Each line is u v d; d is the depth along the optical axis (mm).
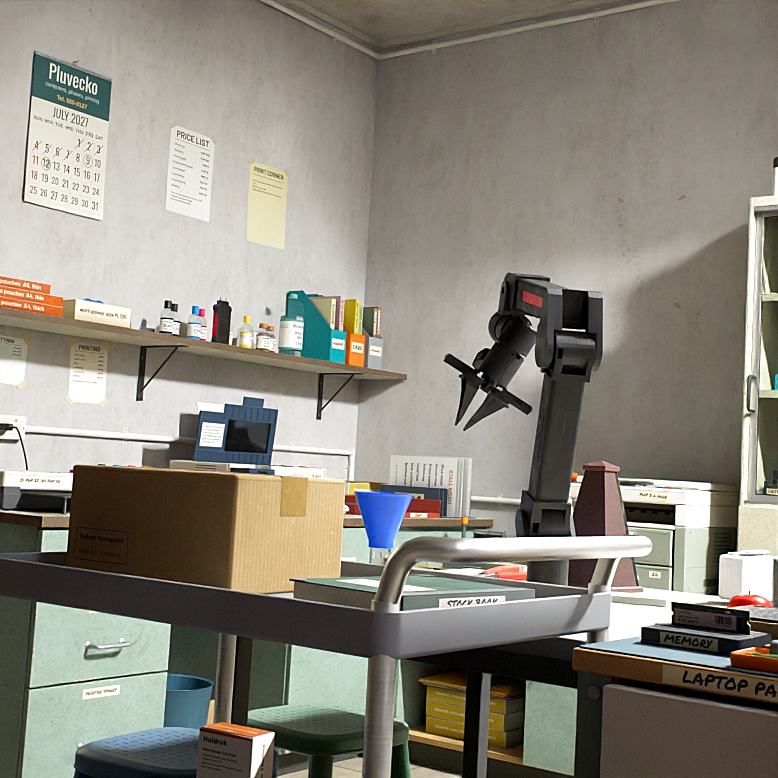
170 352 4228
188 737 2196
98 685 3131
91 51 3965
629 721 973
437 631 1123
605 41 4537
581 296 1828
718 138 4236
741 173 4174
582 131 4556
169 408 4223
